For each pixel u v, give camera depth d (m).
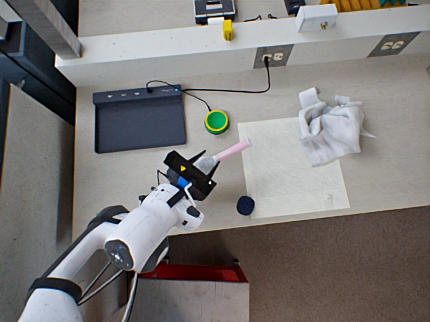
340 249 1.496
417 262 1.478
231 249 1.497
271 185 0.823
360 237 1.513
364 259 1.482
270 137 0.864
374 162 0.842
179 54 0.807
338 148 0.851
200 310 0.888
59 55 0.779
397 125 0.874
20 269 0.639
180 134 0.865
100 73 0.853
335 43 0.840
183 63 0.851
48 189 0.780
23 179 0.682
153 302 0.895
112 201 0.811
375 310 1.416
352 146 0.808
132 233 0.469
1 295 0.577
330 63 0.935
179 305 0.892
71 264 0.482
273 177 0.830
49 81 0.879
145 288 0.906
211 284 0.909
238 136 0.865
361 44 0.860
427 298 1.431
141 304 0.893
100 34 0.968
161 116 0.881
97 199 0.813
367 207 0.806
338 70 0.928
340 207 0.805
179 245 1.503
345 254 1.489
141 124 0.874
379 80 0.918
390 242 1.505
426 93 0.904
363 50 0.893
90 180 0.828
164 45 0.815
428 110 0.888
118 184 0.825
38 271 0.700
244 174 0.833
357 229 1.524
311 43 0.826
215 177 0.830
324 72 0.926
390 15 0.842
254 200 0.811
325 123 0.819
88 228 0.544
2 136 0.629
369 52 0.908
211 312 0.887
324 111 0.875
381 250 1.494
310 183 0.825
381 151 0.851
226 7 0.946
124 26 0.977
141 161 0.844
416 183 0.824
